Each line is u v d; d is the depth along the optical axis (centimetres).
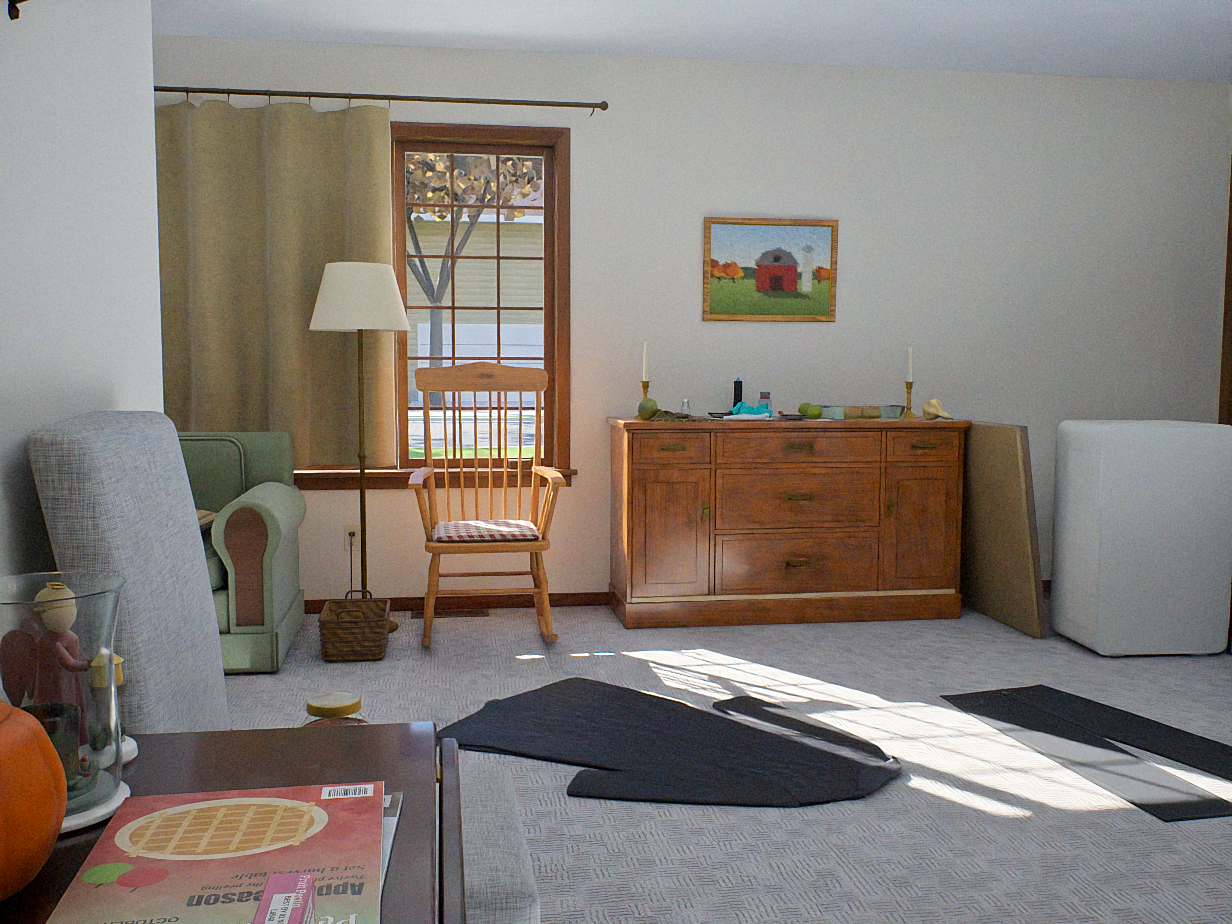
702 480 474.0
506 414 475.9
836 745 324.5
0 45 123.2
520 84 495.8
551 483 438.9
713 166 511.7
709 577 478.1
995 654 435.1
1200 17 443.8
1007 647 446.0
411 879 83.0
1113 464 423.1
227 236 471.5
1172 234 548.0
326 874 80.4
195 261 469.3
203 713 150.0
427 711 361.1
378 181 475.8
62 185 143.2
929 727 347.0
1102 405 550.3
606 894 236.9
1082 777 305.3
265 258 481.8
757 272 517.3
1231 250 543.7
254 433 462.9
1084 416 549.4
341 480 497.7
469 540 429.9
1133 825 273.6
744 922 225.2
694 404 519.9
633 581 473.3
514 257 510.9
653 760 310.7
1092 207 540.7
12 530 125.3
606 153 504.0
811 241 519.3
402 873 84.0
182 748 111.1
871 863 252.1
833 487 482.5
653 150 507.0
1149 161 543.0
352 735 115.1
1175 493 426.0
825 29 461.5
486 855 143.8
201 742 112.8
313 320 451.3
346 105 485.7
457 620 489.2
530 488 511.9
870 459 484.3
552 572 516.8
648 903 233.0
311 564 500.3
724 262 514.4
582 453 514.1
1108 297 545.9
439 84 490.7
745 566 479.6
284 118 467.8
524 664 418.0
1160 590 428.9
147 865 81.8
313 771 104.9
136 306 177.7
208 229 465.3
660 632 468.7
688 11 438.7
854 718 355.6
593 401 512.8
